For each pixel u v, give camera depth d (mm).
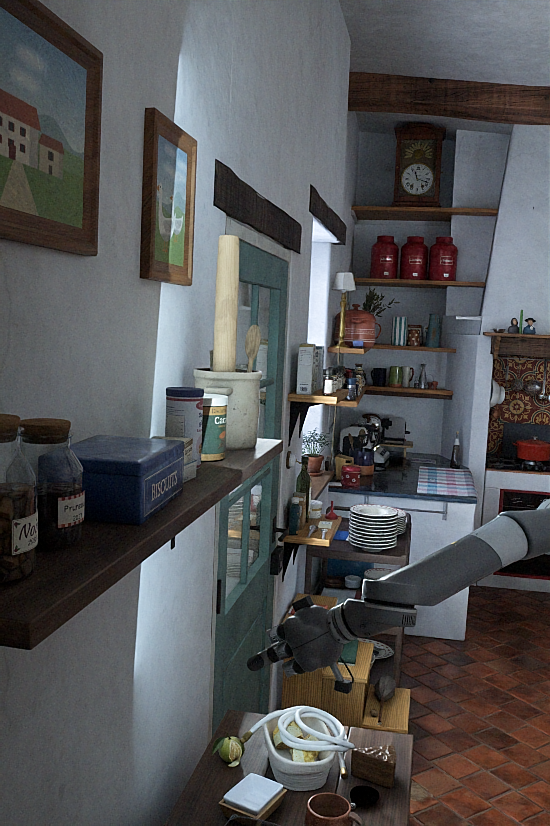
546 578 5513
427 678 4076
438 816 2895
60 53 1085
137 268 1463
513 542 1267
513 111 4718
